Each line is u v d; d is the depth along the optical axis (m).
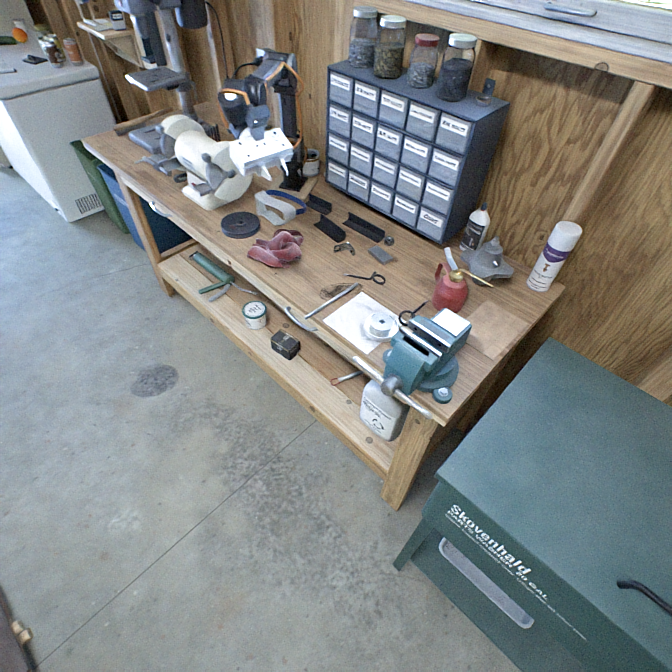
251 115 0.839
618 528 0.760
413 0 1.073
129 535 1.525
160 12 1.376
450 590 1.257
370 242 1.299
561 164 1.114
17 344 2.087
